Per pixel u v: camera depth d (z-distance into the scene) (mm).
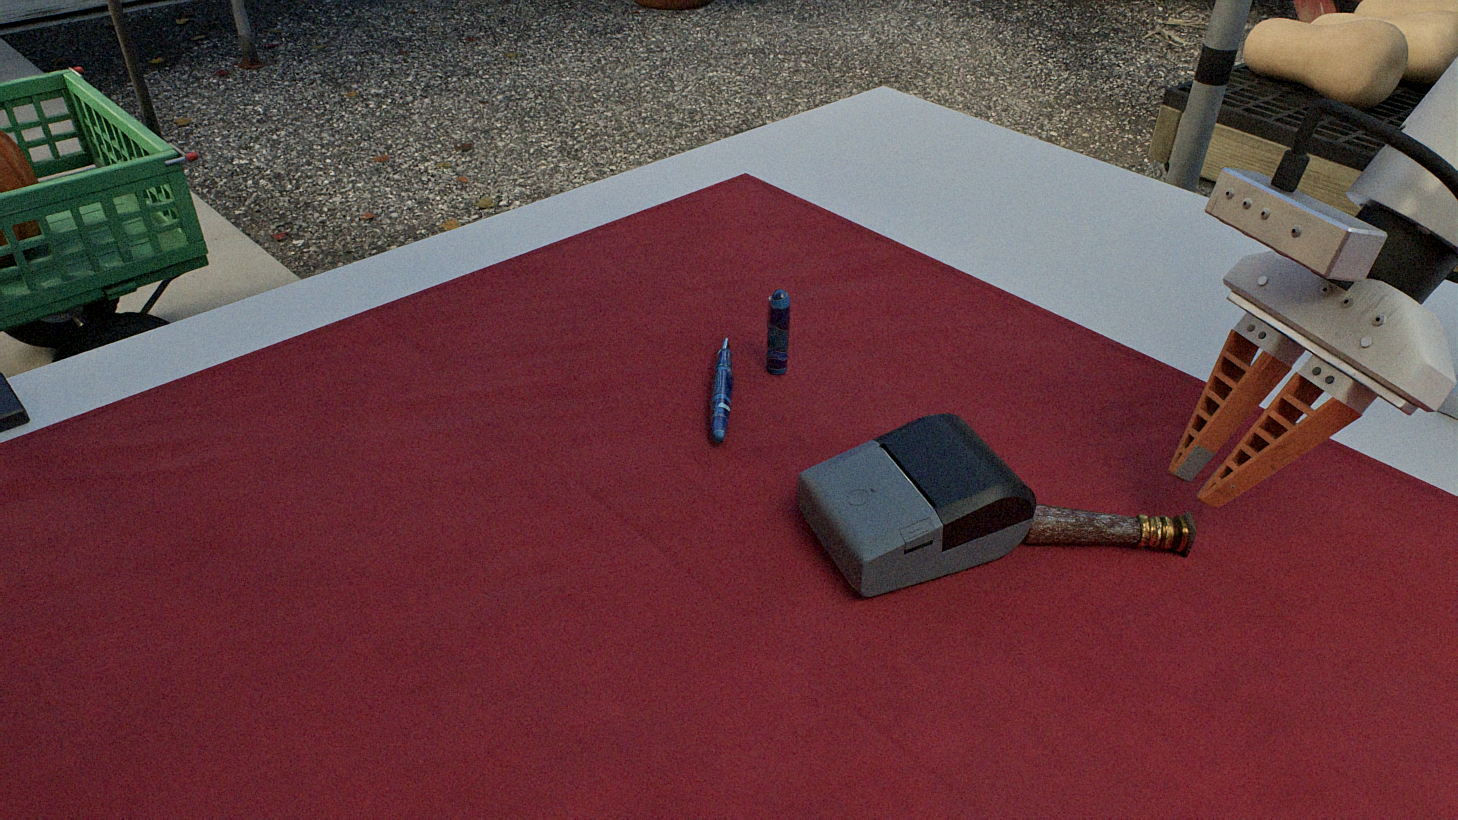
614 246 925
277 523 634
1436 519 650
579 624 572
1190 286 882
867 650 560
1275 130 1566
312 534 626
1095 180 1053
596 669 548
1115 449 702
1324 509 656
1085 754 510
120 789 488
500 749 508
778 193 1017
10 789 487
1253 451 575
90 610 576
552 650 557
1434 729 524
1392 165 533
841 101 1222
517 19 4339
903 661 555
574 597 588
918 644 564
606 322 823
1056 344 806
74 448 689
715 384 732
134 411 722
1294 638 571
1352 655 562
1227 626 577
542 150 3254
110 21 4253
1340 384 544
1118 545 628
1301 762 508
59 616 572
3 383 727
